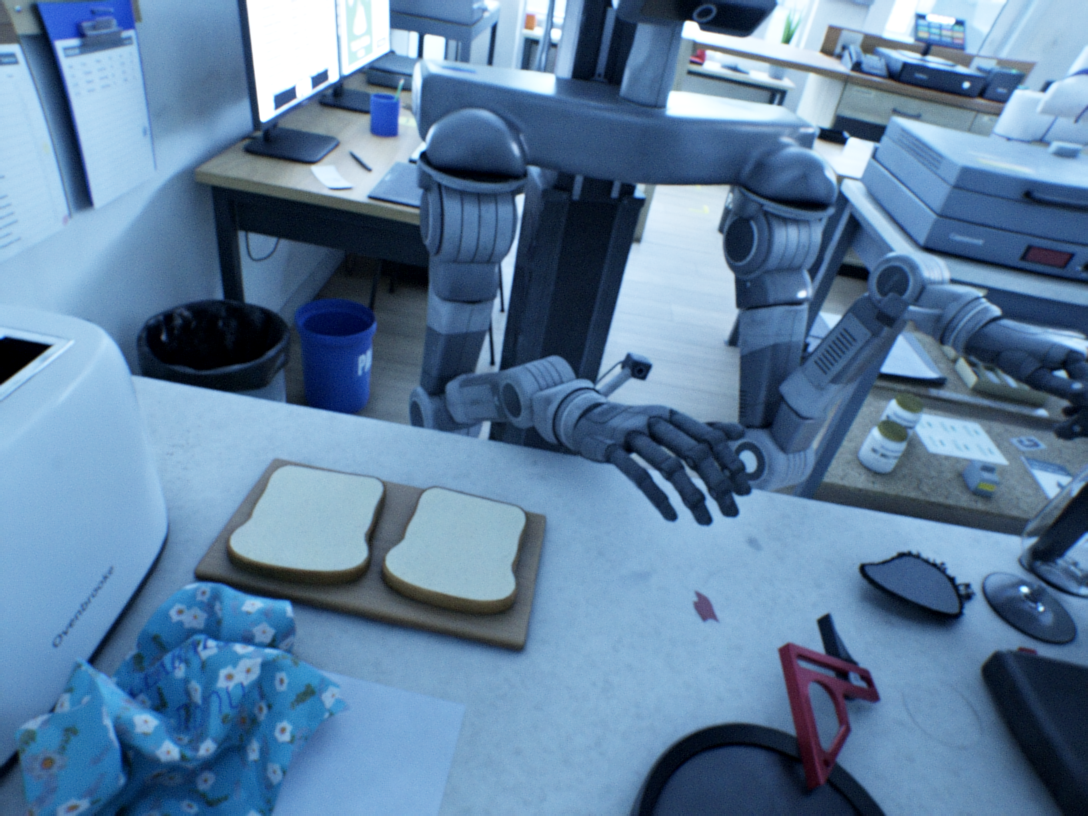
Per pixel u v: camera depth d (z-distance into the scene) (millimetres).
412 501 608
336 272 2880
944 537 709
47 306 1229
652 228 3953
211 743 380
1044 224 1481
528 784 440
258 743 403
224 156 1666
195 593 469
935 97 3199
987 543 712
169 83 1478
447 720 465
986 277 1514
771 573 627
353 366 2024
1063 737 489
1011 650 546
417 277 2902
